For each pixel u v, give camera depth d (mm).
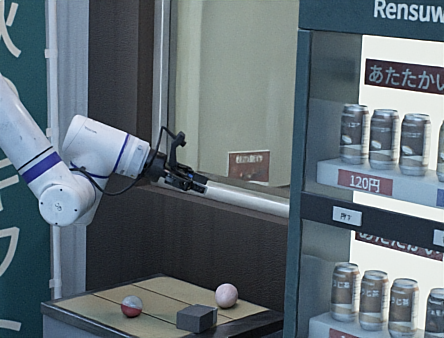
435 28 1791
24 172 2549
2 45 3016
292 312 2075
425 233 1845
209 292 3033
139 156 2668
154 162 2683
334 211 1968
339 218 1962
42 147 2547
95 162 2665
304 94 1995
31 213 3175
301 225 2041
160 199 3174
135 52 3176
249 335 2754
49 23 3117
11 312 3178
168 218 3160
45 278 3249
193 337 2681
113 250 3345
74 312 2831
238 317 2834
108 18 3240
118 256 3332
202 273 3089
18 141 2531
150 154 2688
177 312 2725
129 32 3184
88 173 2671
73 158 2686
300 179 2025
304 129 2006
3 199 3099
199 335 2696
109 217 3340
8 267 3143
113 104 3268
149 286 3067
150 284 3085
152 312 2849
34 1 3067
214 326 2764
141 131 3228
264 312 2886
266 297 2931
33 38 3084
